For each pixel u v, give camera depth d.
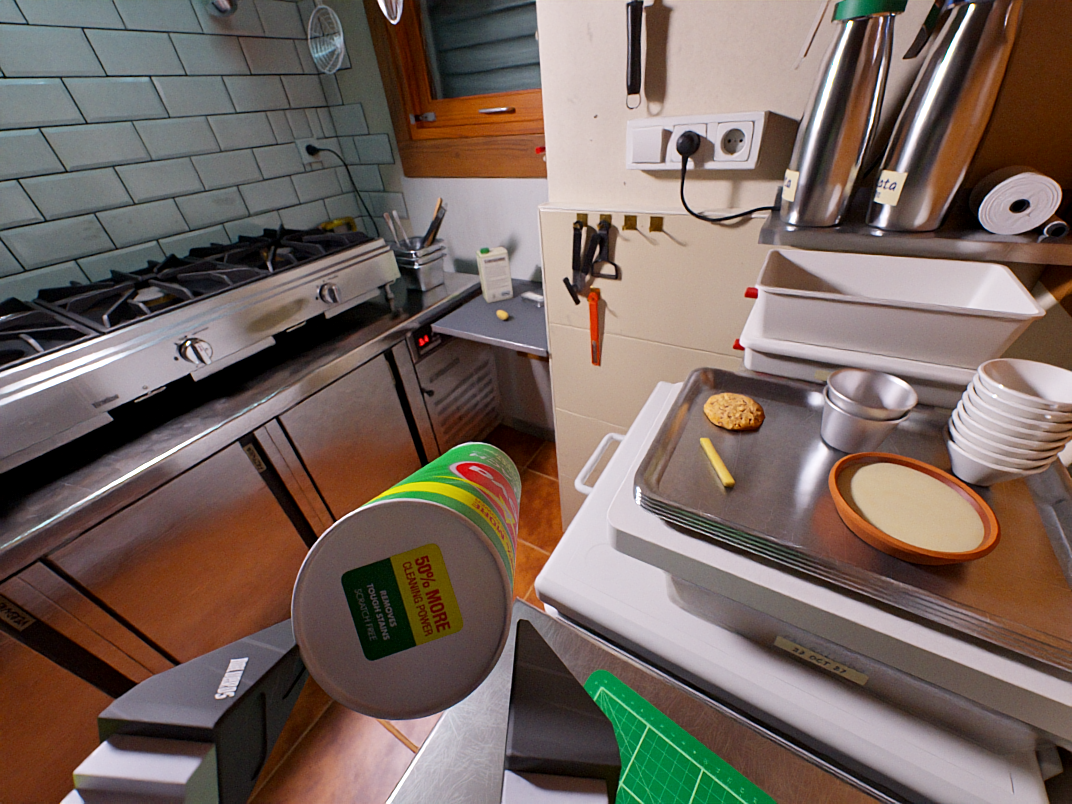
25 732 0.773
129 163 1.234
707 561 0.390
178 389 1.060
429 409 1.509
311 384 1.080
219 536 0.987
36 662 0.763
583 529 0.588
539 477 1.869
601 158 0.867
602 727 0.103
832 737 0.385
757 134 0.685
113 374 0.854
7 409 0.744
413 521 0.130
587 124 0.846
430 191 1.633
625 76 0.770
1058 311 0.546
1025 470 0.368
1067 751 0.370
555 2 0.764
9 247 1.083
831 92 0.556
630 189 0.870
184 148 1.328
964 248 0.551
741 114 0.682
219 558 0.999
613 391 1.128
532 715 0.105
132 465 0.828
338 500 1.258
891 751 0.372
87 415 0.835
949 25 0.493
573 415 1.256
